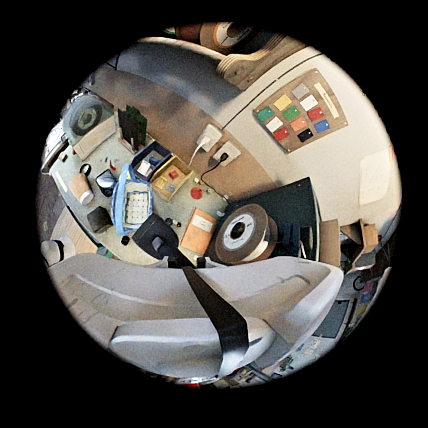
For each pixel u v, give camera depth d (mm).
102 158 305
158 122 407
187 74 184
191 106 305
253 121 287
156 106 324
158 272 55
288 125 235
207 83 211
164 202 476
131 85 200
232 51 76
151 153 470
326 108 117
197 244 512
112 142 339
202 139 389
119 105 310
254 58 58
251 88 191
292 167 356
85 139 170
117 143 358
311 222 203
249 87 190
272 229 283
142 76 168
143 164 411
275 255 235
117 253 298
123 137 363
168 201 488
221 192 707
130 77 153
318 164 279
